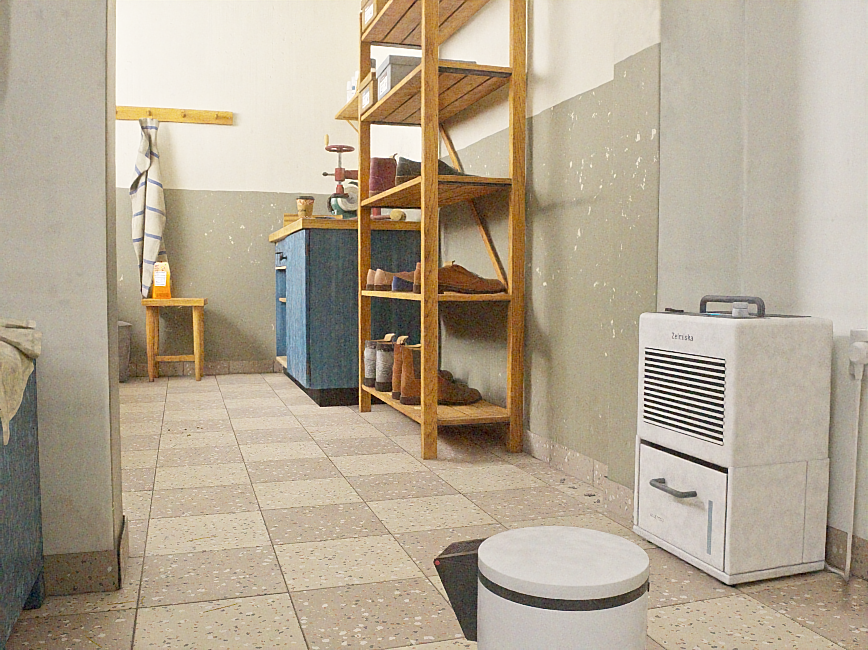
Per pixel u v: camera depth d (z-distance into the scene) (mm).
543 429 2334
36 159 1267
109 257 1338
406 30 2954
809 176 1511
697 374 1417
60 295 1290
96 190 1299
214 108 4344
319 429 2822
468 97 2699
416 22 2860
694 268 1668
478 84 2516
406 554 1538
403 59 2659
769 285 1624
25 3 1247
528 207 2411
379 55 4178
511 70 2369
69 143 1281
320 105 4523
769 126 1614
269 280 4493
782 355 1344
